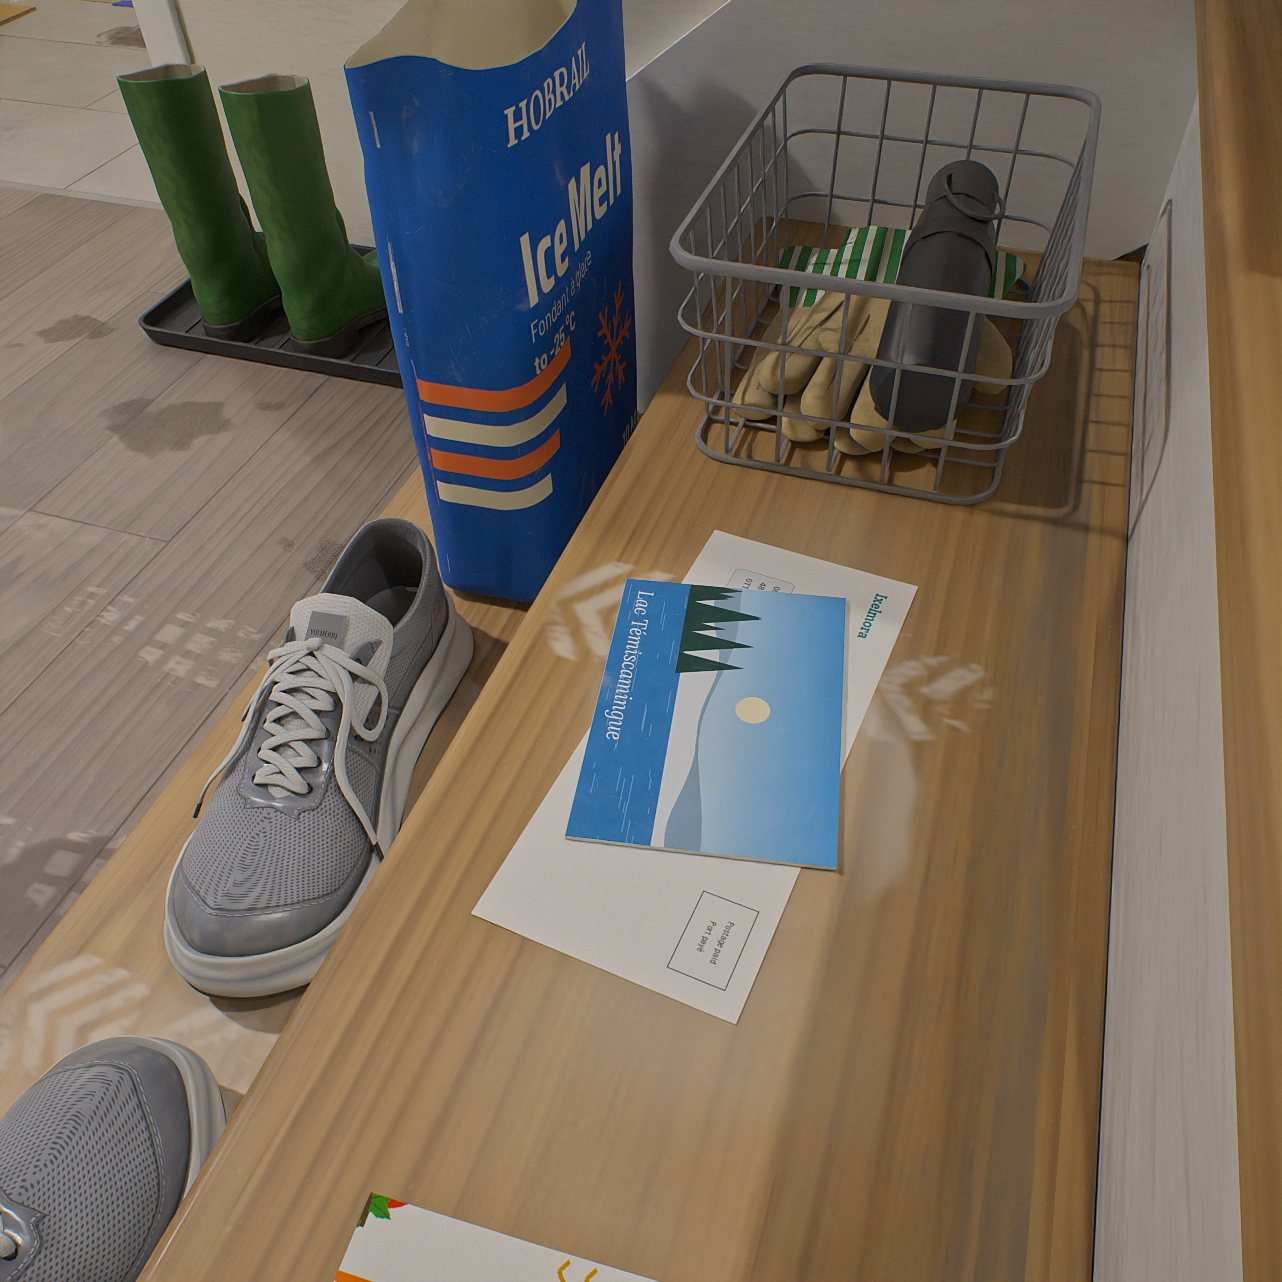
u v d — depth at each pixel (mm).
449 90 546
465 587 795
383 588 751
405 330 650
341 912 587
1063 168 726
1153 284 675
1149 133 696
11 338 1453
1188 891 318
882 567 540
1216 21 528
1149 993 334
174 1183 486
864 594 526
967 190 657
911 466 596
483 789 449
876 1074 364
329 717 616
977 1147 348
